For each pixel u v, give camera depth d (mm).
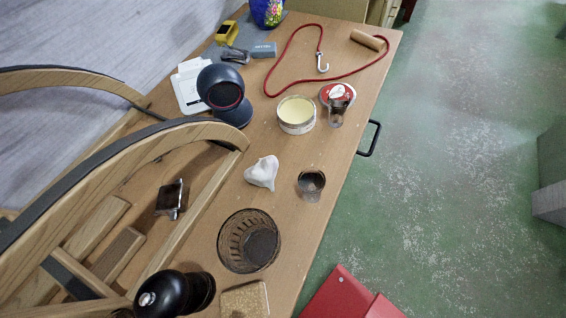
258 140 478
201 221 396
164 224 398
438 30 1907
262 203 406
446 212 1136
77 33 425
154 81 599
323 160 442
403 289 982
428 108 1485
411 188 1213
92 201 212
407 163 1291
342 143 460
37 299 331
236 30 685
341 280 995
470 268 1005
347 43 628
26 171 427
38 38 382
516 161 1251
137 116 522
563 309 910
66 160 480
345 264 1047
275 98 538
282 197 409
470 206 1143
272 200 407
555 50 1685
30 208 185
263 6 605
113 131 489
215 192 407
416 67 1693
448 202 1161
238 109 451
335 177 422
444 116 1443
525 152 1275
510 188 1176
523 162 1245
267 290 335
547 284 956
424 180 1231
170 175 449
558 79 1537
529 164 1237
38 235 183
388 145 1361
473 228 1089
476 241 1059
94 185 208
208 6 671
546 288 949
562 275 968
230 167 425
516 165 1239
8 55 359
